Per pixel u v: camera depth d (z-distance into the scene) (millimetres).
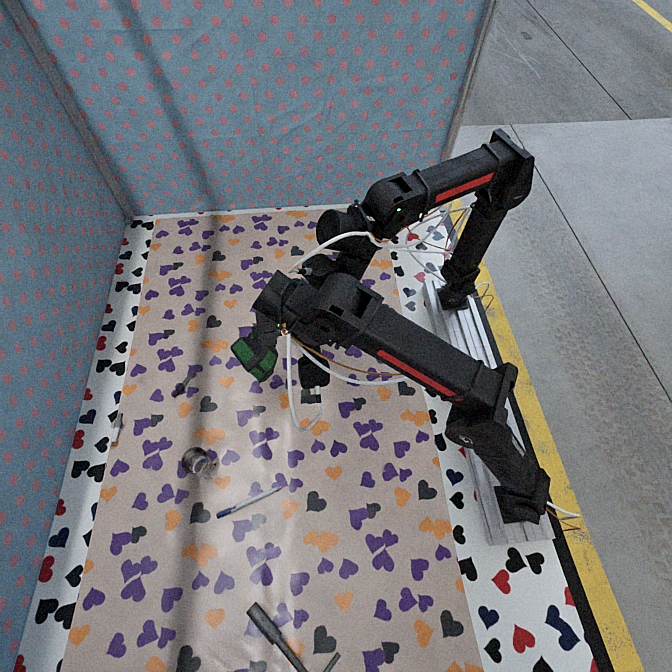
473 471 832
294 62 909
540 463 1559
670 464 1564
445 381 467
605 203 2386
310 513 797
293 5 817
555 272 2087
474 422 490
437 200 636
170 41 851
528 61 3329
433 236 1216
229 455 856
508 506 744
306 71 929
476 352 958
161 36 841
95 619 701
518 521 754
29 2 776
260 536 774
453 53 924
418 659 678
